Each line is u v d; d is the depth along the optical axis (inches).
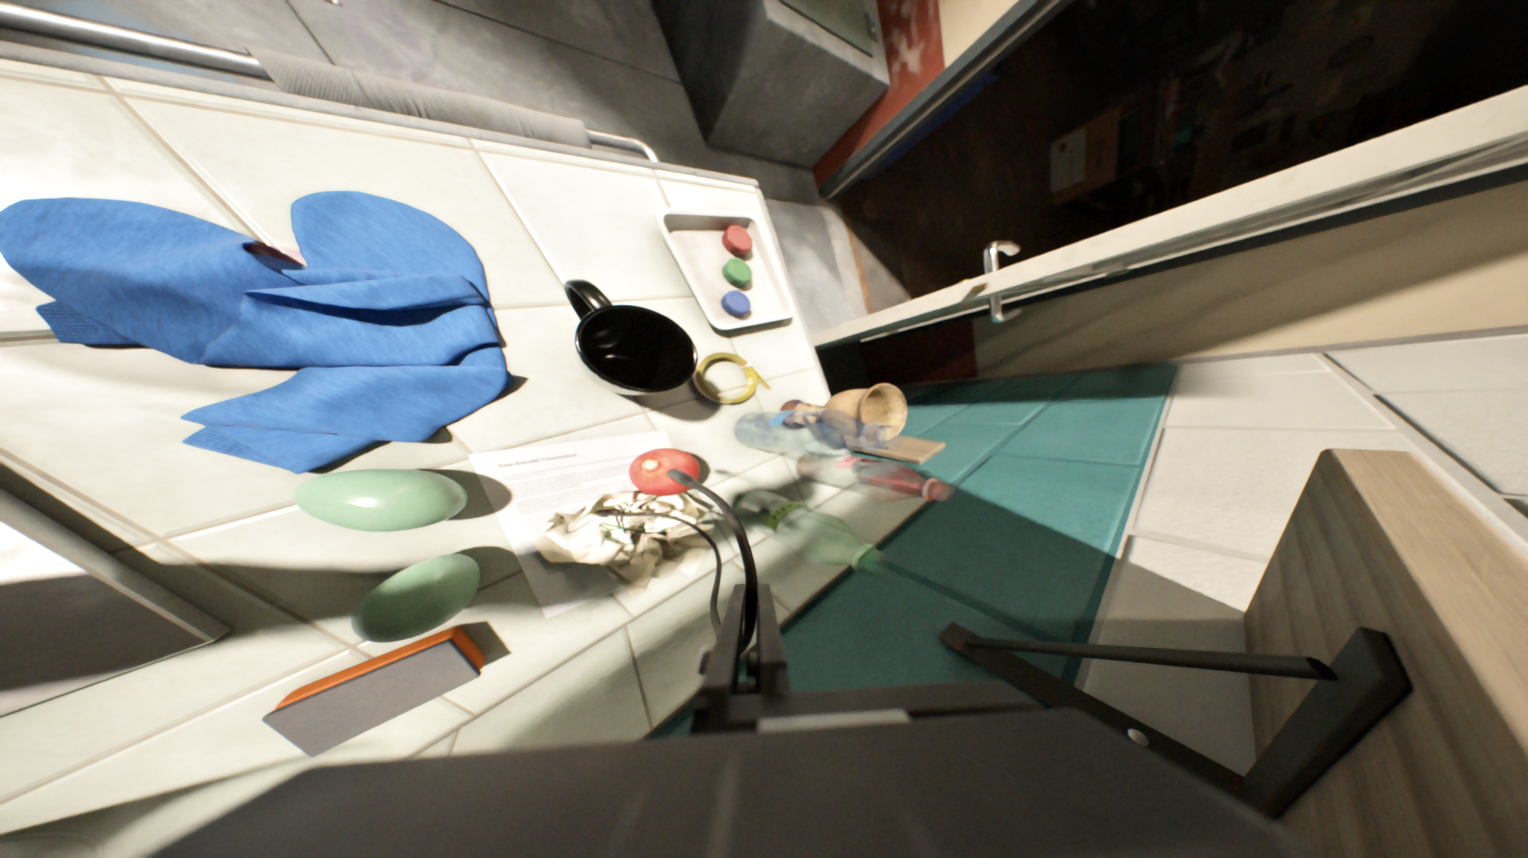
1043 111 115.55
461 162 9.09
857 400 12.48
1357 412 16.86
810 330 59.77
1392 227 24.63
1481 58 115.13
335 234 7.87
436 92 9.41
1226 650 7.93
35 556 6.04
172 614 7.00
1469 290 23.93
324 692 8.17
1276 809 4.83
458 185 9.11
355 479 7.59
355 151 7.97
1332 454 5.79
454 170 9.03
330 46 24.92
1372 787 3.31
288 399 7.43
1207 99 171.66
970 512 16.31
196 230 6.80
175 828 7.65
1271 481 13.36
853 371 69.01
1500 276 22.97
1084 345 41.89
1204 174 184.56
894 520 16.68
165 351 6.68
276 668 8.26
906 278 76.65
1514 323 23.47
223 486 7.45
